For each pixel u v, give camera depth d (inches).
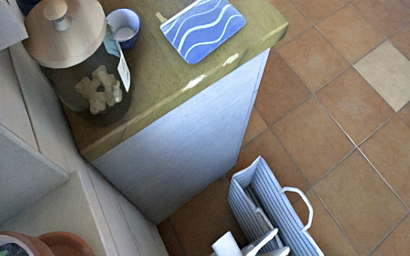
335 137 50.76
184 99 18.06
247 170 36.59
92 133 15.79
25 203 11.47
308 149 49.71
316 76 56.56
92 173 17.18
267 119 52.23
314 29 62.07
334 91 55.04
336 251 42.57
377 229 43.98
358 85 55.71
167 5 20.20
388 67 57.71
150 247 26.82
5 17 9.66
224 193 46.22
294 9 64.70
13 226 11.43
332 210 45.18
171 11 19.95
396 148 49.94
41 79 15.67
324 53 59.15
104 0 20.37
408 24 62.96
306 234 32.86
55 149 12.22
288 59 58.38
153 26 19.32
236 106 25.98
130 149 19.18
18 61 12.97
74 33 11.55
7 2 10.13
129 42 17.39
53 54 11.11
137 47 18.50
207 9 18.79
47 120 13.09
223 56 18.24
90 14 12.05
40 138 11.01
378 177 47.61
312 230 43.84
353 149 49.83
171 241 42.98
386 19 63.58
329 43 60.35
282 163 48.55
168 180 29.21
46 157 10.72
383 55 59.07
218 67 17.94
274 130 51.26
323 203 45.70
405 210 45.28
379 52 59.41
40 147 10.60
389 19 63.58
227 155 37.12
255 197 45.81
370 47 59.97
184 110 20.01
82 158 16.43
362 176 47.67
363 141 50.53
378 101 54.14
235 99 24.57
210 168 36.47
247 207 35.66
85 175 15.24
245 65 20.91
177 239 43.13
